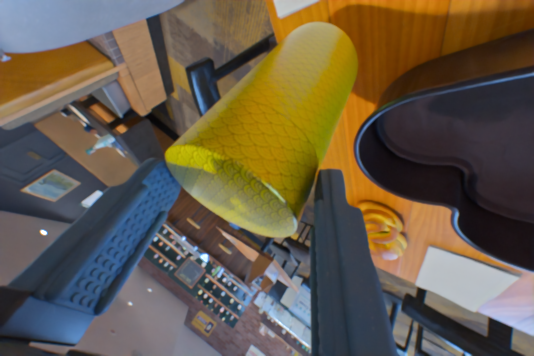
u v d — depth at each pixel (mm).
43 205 3989
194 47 1372
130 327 3080
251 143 75
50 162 3497
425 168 234
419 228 332
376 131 242
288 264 5148
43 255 65
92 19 676
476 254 301
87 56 1234
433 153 229
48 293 57
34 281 59
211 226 4775
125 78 1440
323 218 70
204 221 4771
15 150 2923
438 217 292
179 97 2032
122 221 79
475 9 140
